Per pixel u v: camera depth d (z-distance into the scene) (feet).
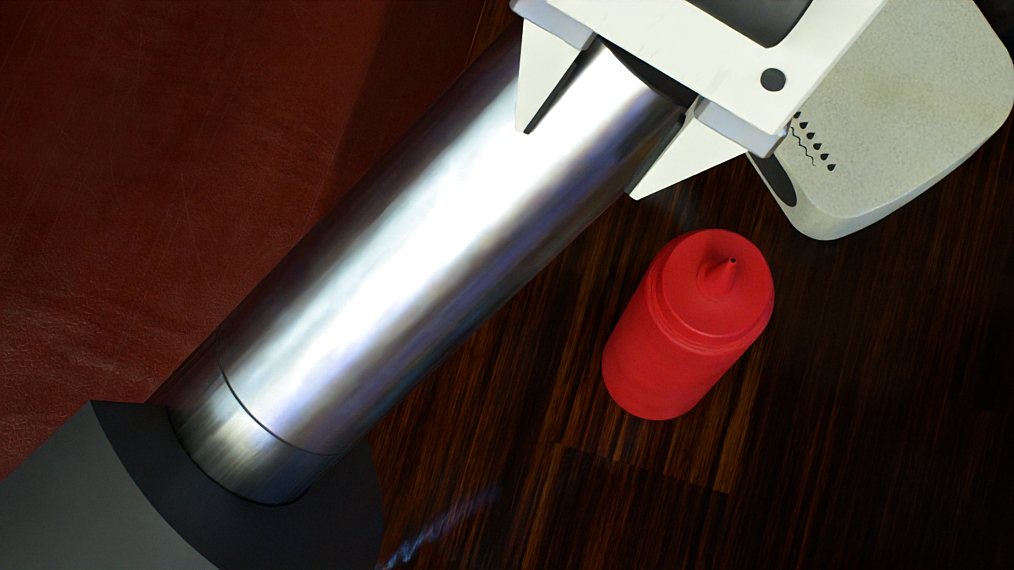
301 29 4.363
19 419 4.142
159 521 1.973
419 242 1.883
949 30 3.266
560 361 3.235
